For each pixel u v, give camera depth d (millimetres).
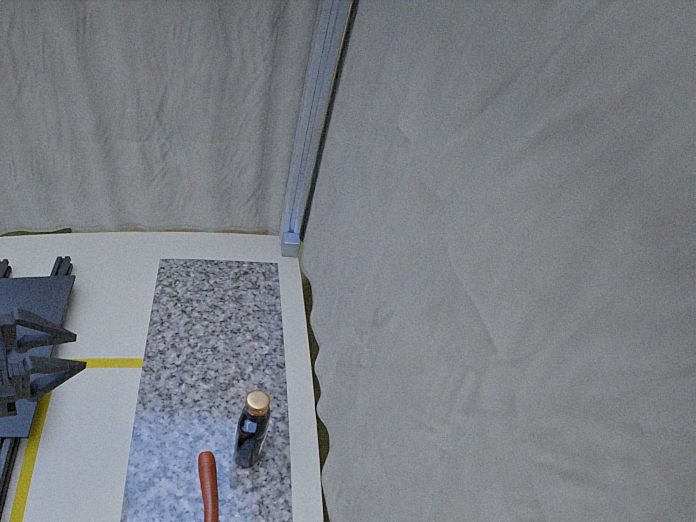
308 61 577
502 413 236
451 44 290
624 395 152
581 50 178
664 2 151
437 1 319
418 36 345
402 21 365
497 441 235
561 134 184
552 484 188
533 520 202
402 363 360
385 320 434
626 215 160
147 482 632
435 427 321
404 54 367
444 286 284
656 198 151
